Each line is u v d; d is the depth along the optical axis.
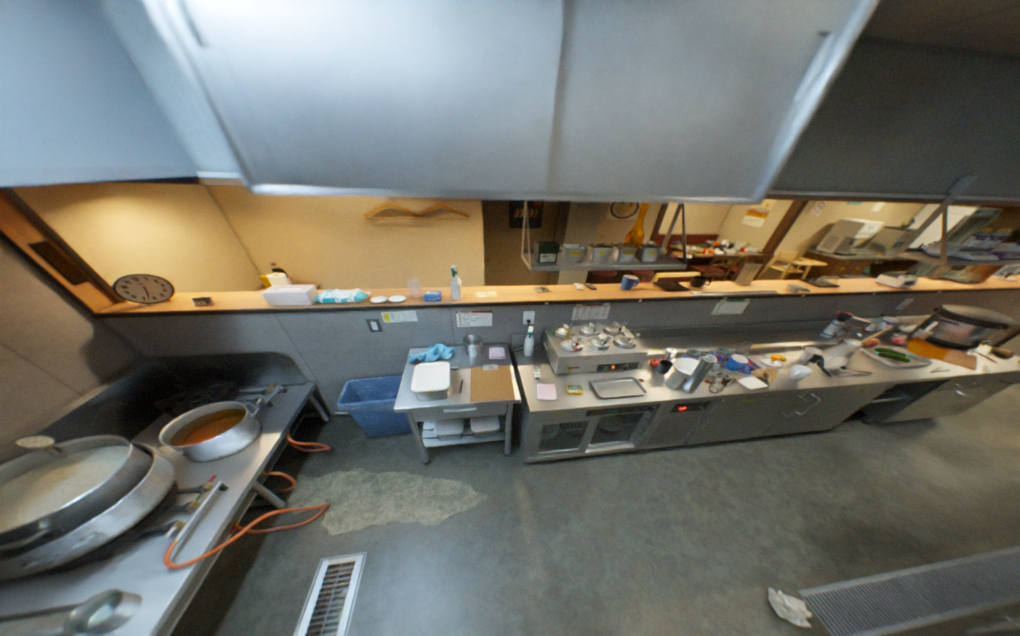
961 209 4.272
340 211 2.395
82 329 1.463
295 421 2.105
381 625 1.285
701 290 2.090
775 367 1.895
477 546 1.562
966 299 2.461
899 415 2.266
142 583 1.060
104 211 1.535
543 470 1.965
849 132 1.435
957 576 1.529
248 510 1.679
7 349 1.224
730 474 1.988
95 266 1.481
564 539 1.606
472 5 0.516
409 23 0.520
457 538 1.592
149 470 1.170
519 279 4.496
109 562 1.111
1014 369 2.001
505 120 0.632
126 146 0.937
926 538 1.677
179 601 1.243
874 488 1.936
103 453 1.181
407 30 0.525
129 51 0.954
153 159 1.017
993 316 2.086
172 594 1.037
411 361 1.831
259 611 1.310
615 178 0.758
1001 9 0.967
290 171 0.639
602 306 1.954
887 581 1.492
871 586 1.475
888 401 2.270
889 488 1.940
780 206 4.594
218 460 1.493
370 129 0.610
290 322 1.707
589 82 0.622
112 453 1.183
